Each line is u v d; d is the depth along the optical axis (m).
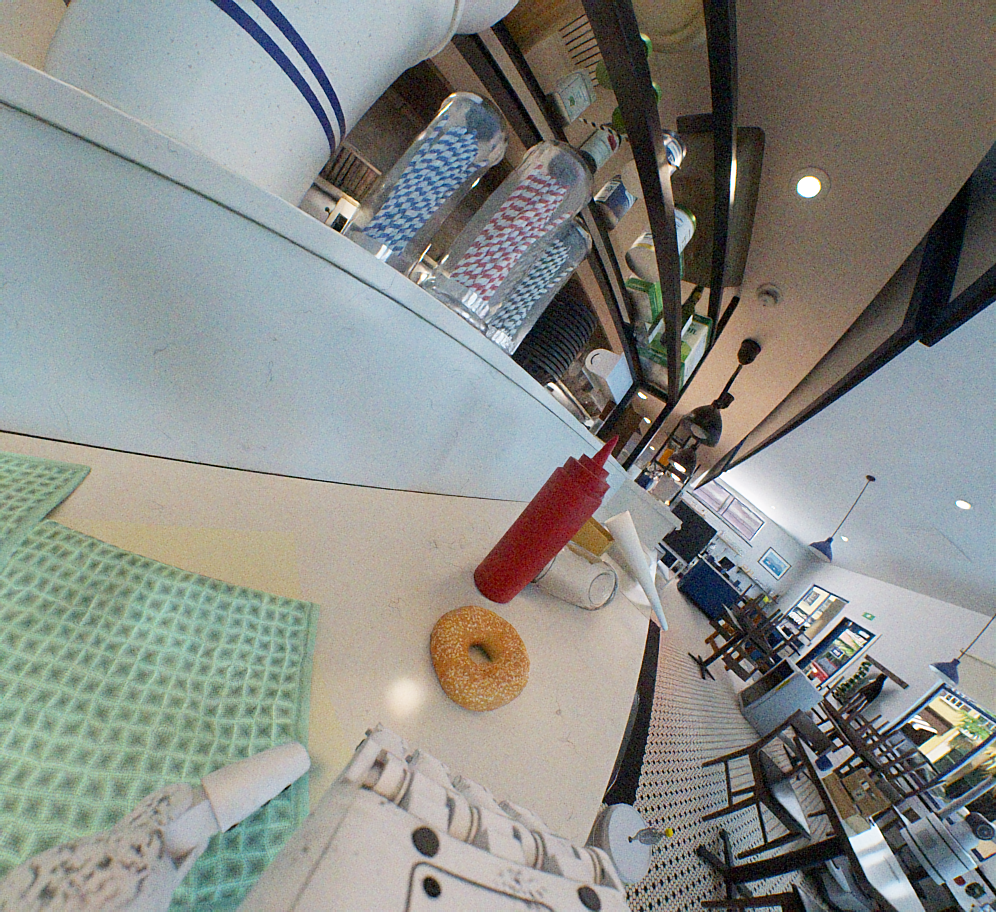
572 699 0.172
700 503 6.085
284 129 0.054
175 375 0.090
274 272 0.102
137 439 0.084
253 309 0.107
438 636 0.154
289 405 0.165
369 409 0.219
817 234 0.312
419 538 0.258
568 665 0.210
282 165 0.073
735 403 1.650
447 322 0.198
